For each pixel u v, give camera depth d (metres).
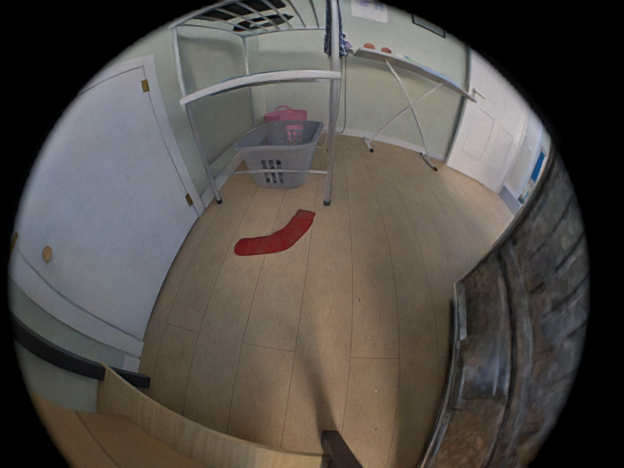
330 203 0.757
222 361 0.460
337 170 0.917
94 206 0.224
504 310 0.234
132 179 0.331
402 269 0.585
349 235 0.662
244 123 0.917
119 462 0.061
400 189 0.838
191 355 0.466
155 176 0.423
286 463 0.195
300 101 1.074
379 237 0.657
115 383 0.233
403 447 0.314
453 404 0.279
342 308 0.527
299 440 0.356
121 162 0.261
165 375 0.429
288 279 0.579
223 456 0.195
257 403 0.407
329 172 0.604
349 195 0.789
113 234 0.320
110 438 0.093
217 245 0.662
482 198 0.937
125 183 0.309
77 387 0.153
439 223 0.712
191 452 0.191
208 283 0.582
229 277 0.590
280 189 0.823
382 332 0.486
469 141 0.799
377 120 1.111
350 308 0.526
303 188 0.821
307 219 0.694
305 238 0.659
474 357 0.289
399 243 0.643
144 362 0.443
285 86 0.937
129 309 0.413
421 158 1.159
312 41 0.469
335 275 0.581
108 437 0.091
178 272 0.610
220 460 0.190
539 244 0.119
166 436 0.199
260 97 0.976
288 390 0.424
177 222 0.609
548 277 0.092
